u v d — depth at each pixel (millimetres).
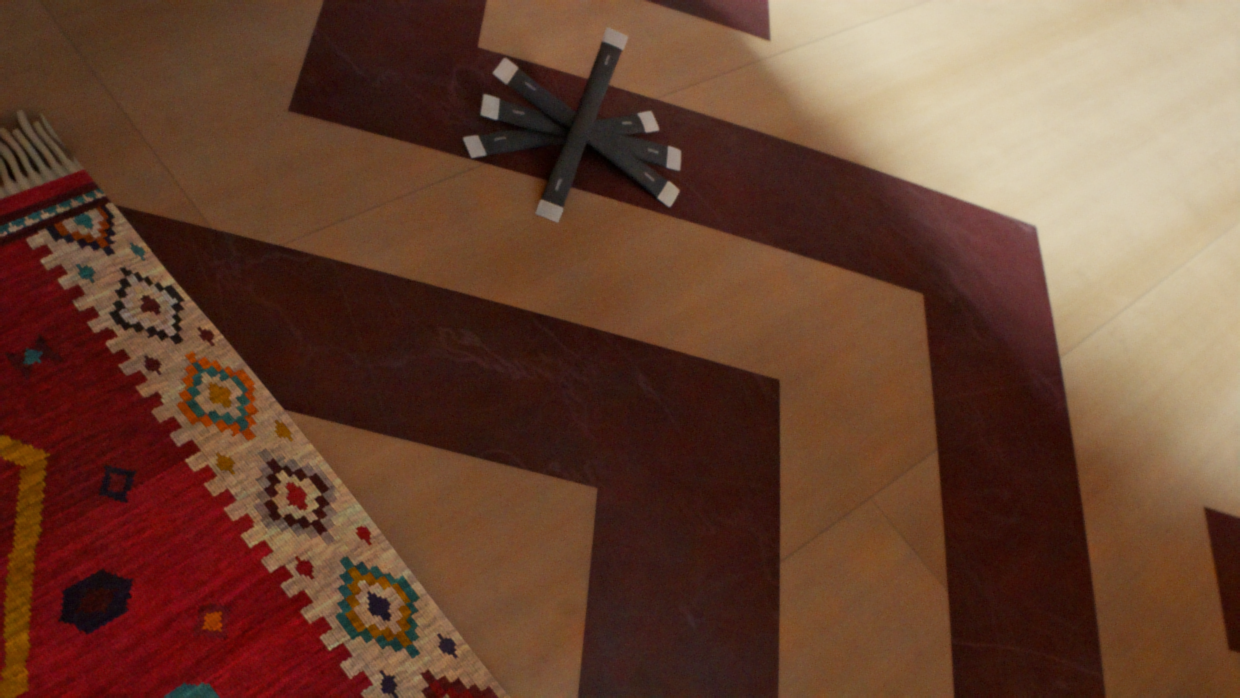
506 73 634
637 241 633
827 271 656
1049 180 748
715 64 720
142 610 475
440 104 649
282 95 627
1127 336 694
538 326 591
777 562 557
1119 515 623
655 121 674
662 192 650
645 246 633
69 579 474
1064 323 685
